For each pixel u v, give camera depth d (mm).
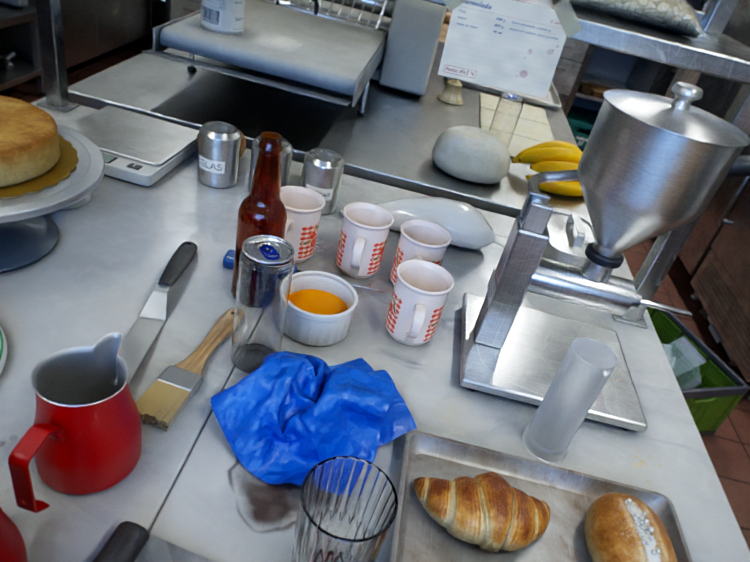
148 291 775
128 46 4366
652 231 649
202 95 1388
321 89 1618
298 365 618
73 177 734
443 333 839
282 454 603
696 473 721
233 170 1037
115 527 513
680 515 661
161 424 598
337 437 598
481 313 799
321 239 976
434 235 902
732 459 2118
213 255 873
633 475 695
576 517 626
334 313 782
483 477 581
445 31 2685
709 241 2835
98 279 773
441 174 1313
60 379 532
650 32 775
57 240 809
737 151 592
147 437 593
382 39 1661
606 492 654
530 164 1491
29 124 722
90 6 3471
